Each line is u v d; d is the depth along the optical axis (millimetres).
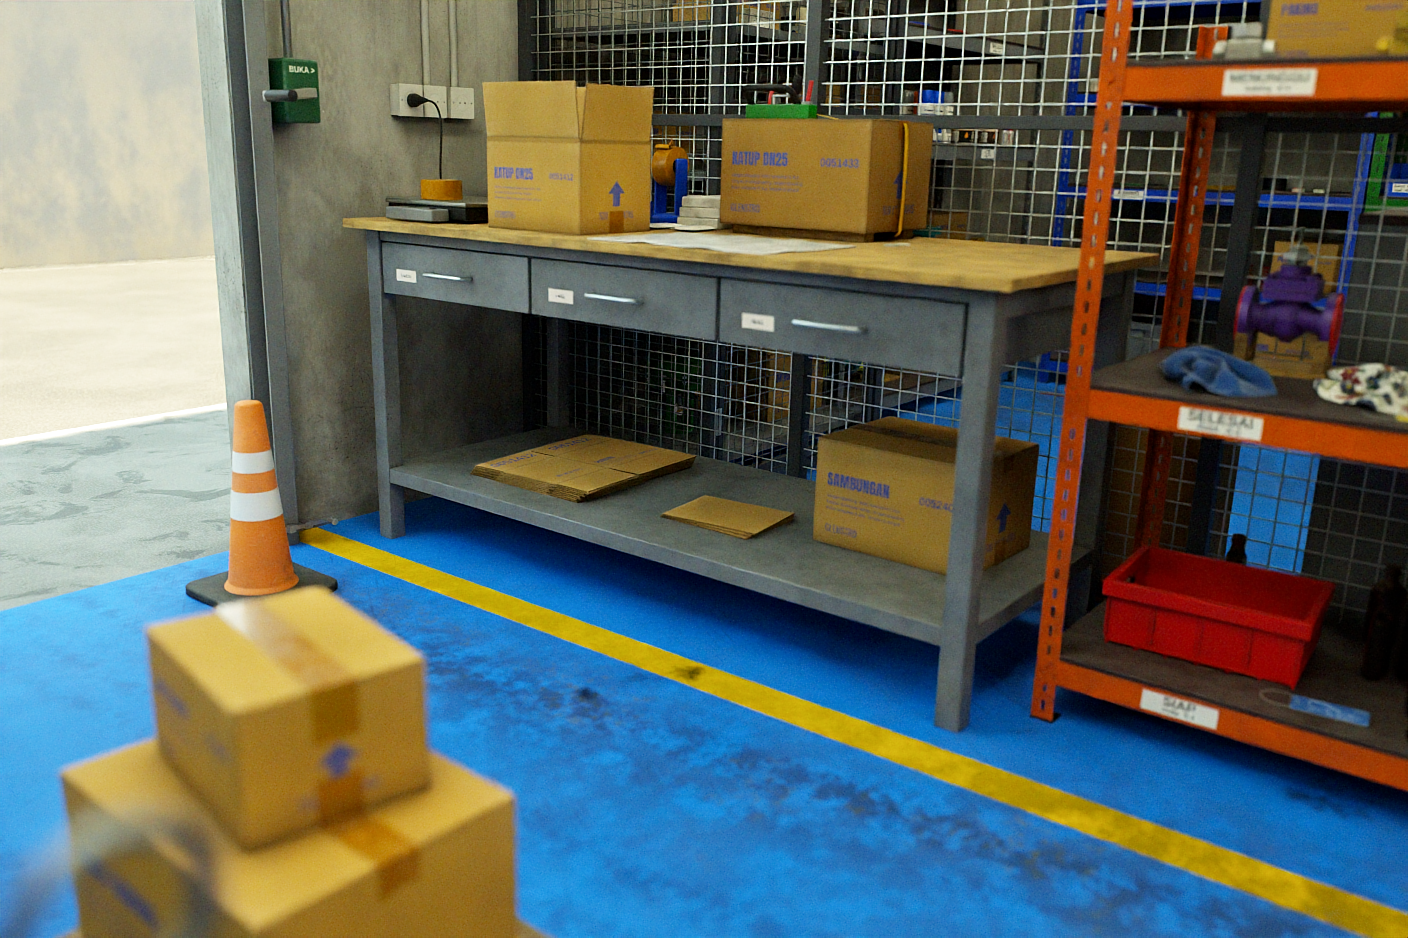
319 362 3216
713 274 2373
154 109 9845
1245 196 2394
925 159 2729
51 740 2116
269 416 3119
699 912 1684
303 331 3160
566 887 1733
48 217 9347
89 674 2377
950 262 2207
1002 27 5950
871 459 2525
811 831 1890
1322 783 2073
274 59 2879
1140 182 5678
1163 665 2199
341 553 3100
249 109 2921
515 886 1278
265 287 2955
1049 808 1972
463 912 1224
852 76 4107
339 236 3194
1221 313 2465
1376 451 1838
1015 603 2341
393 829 1184
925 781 2048
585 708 2283
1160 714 2133
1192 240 2462
